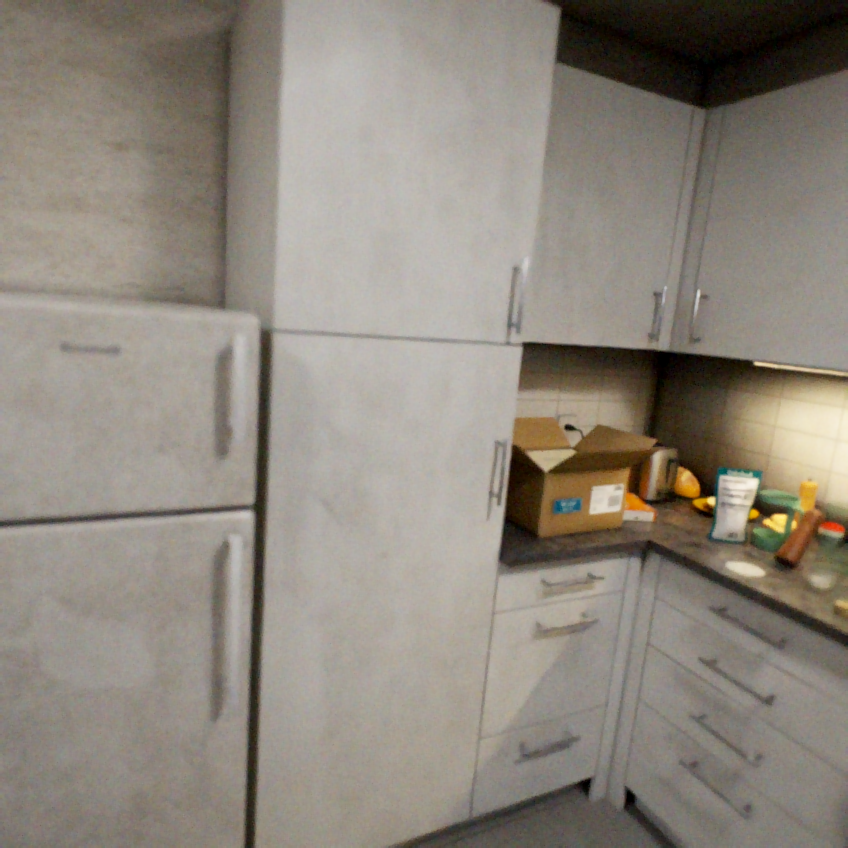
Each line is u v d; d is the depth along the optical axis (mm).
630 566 1798
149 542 1115
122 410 1050
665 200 1868
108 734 1154
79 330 997
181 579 1154
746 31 1985
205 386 1102
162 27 1508
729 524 1759
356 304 1267
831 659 1344
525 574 1624
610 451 1598
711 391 2261
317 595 1366
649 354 2435
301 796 1458
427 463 1421
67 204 1497
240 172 1471
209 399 1109
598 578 1690
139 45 1495
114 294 1581
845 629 1290
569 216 1727
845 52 1845
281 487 1277
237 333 1107
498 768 1730
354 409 1313
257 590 1358
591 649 1798
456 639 1567
